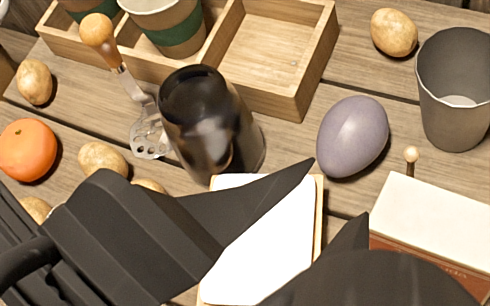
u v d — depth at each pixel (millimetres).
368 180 528
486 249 356
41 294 111
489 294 386
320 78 603
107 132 605
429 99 466
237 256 483
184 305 486
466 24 607
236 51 627
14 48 1152
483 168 513
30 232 115
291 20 632
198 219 131
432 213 378
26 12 1106
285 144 564
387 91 578
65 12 677
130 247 110
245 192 148
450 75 536
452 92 556
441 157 528
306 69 550
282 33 630
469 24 606
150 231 105
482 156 520
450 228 370
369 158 504
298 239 473
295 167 170
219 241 130
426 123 513
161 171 568
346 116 502
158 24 569
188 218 124
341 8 647
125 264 114
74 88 647
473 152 524
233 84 557
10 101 663
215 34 596
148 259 109
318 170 542
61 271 103
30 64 618
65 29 684
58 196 569
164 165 571
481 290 384
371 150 500
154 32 583
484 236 362
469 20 609
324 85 594
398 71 588
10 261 91
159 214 108
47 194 572
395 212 384
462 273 370
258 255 481
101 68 656
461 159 523
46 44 665
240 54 623
